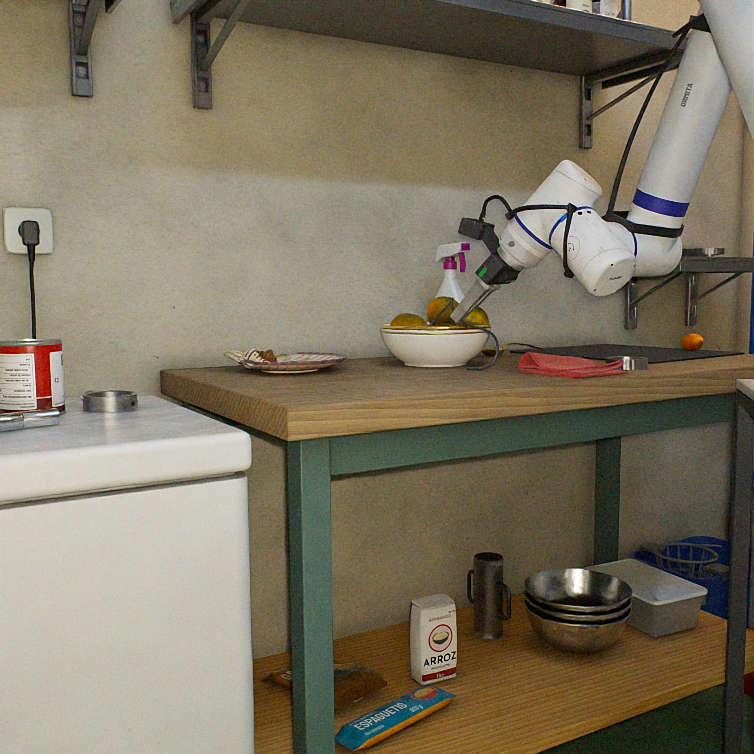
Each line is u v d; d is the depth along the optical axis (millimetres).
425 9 1686
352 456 1288
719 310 2619
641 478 2506
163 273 1721
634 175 2380
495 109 2112
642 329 2452
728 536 2743
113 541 1071
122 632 1088
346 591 2014
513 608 2139
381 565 2059
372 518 2033
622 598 1927
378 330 1995
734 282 2644
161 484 1122
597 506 2348
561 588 2022
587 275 1447
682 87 1425
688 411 1676
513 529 2267
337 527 1985
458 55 2025
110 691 1087
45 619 1037
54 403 1302
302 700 1279
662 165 1473
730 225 2610
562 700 1663
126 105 1654
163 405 1417
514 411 1383
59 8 1577
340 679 1654
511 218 1592
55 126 1591
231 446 1138
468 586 2035
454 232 2081
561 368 1533
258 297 1832
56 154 1597
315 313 1906
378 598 2063
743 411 1398
